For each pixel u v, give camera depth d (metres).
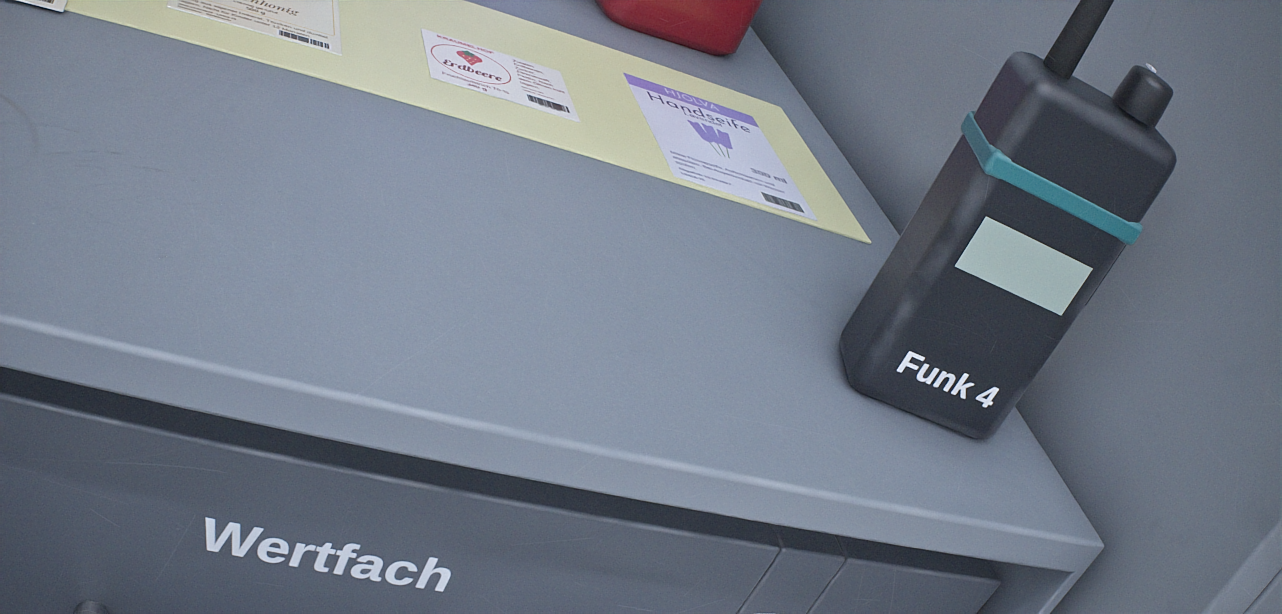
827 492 0.351
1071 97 0.352
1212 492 0.375
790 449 0.360
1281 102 0.378
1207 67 0.411
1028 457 0.422
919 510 0.364
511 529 0.352
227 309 0.299
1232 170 0.393
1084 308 0.445
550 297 0.370
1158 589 0.385
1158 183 0.363
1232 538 0.363
